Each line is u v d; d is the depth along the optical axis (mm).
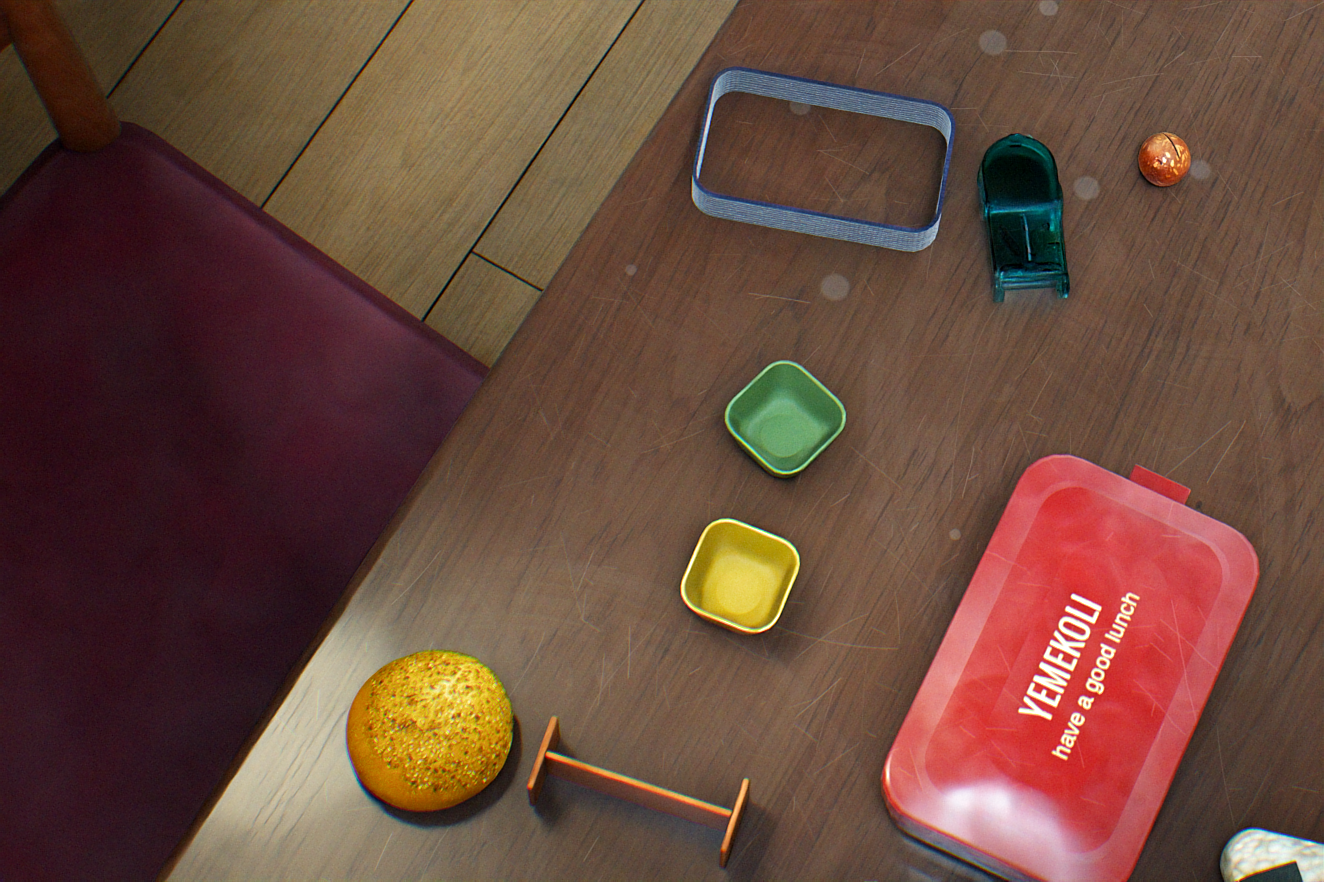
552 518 1436
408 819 1358
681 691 1404
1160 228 1549
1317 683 1444
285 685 1382
